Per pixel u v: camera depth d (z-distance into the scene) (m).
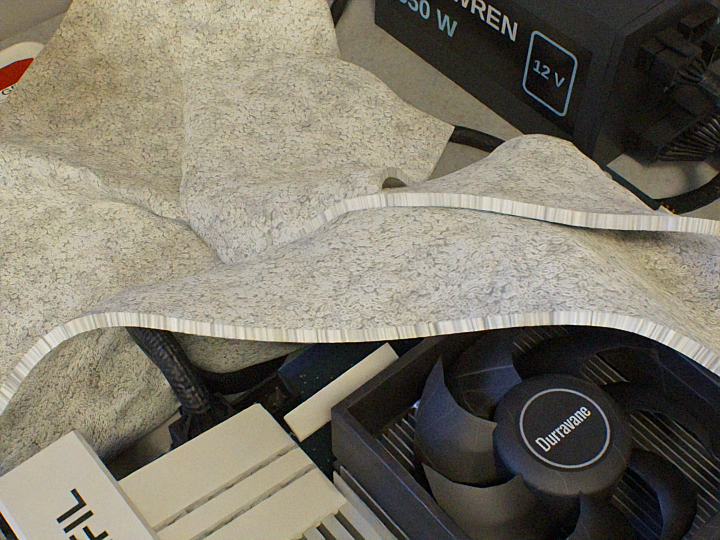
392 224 0.289
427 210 0.293
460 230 0.278
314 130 0.441
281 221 0.379
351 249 0.283
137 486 0.248
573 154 0.323
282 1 0.495
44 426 0.297
